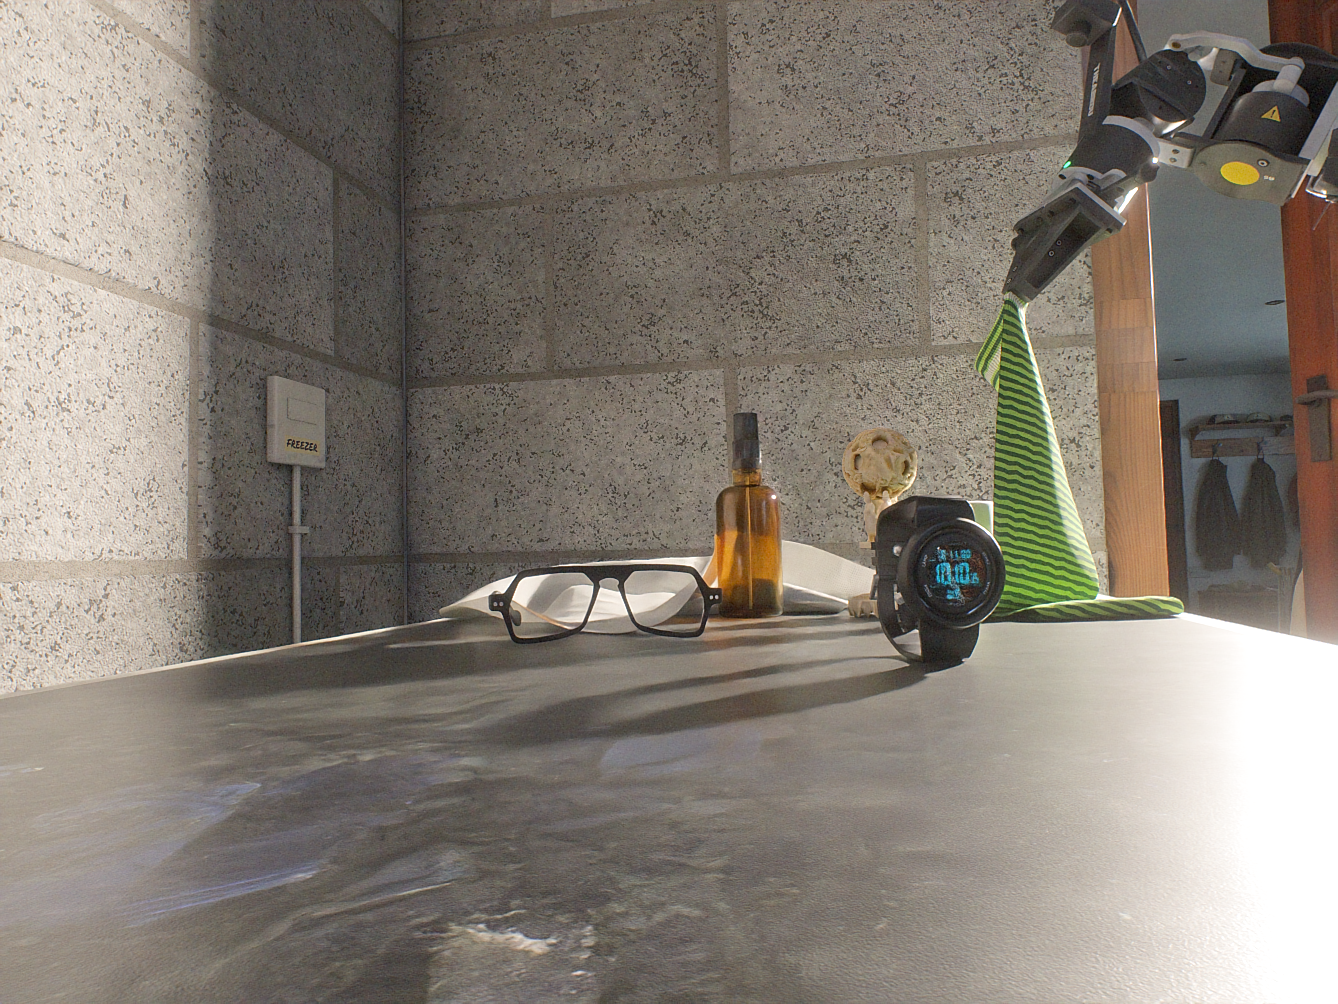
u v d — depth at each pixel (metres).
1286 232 1.798
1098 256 1.039
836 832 0.170
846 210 1.077
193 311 0.824
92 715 0.321
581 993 0.111
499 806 0.193
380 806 0.195
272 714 0.315
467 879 0.150
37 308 0.668
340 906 0.140
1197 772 0.208
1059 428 1.014
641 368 1.124
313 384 0.996
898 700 0.313
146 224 0.771
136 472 0.752
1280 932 0.123
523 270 1.162
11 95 0.652
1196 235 4.022
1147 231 1.029
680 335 1.113
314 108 1.016
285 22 0.970
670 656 0.458
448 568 1.166
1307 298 1.753
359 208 1.101
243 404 0.883
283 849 0.168
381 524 1.124
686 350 1.110
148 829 0.183
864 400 1.062
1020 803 0.186
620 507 1.119
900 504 0.431
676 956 0.120
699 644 0.512
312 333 0.998
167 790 0.214
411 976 0.116
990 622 0.609
